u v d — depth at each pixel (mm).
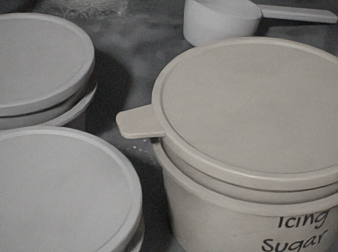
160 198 534
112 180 426
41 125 500
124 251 410
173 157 442
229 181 408
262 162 412
